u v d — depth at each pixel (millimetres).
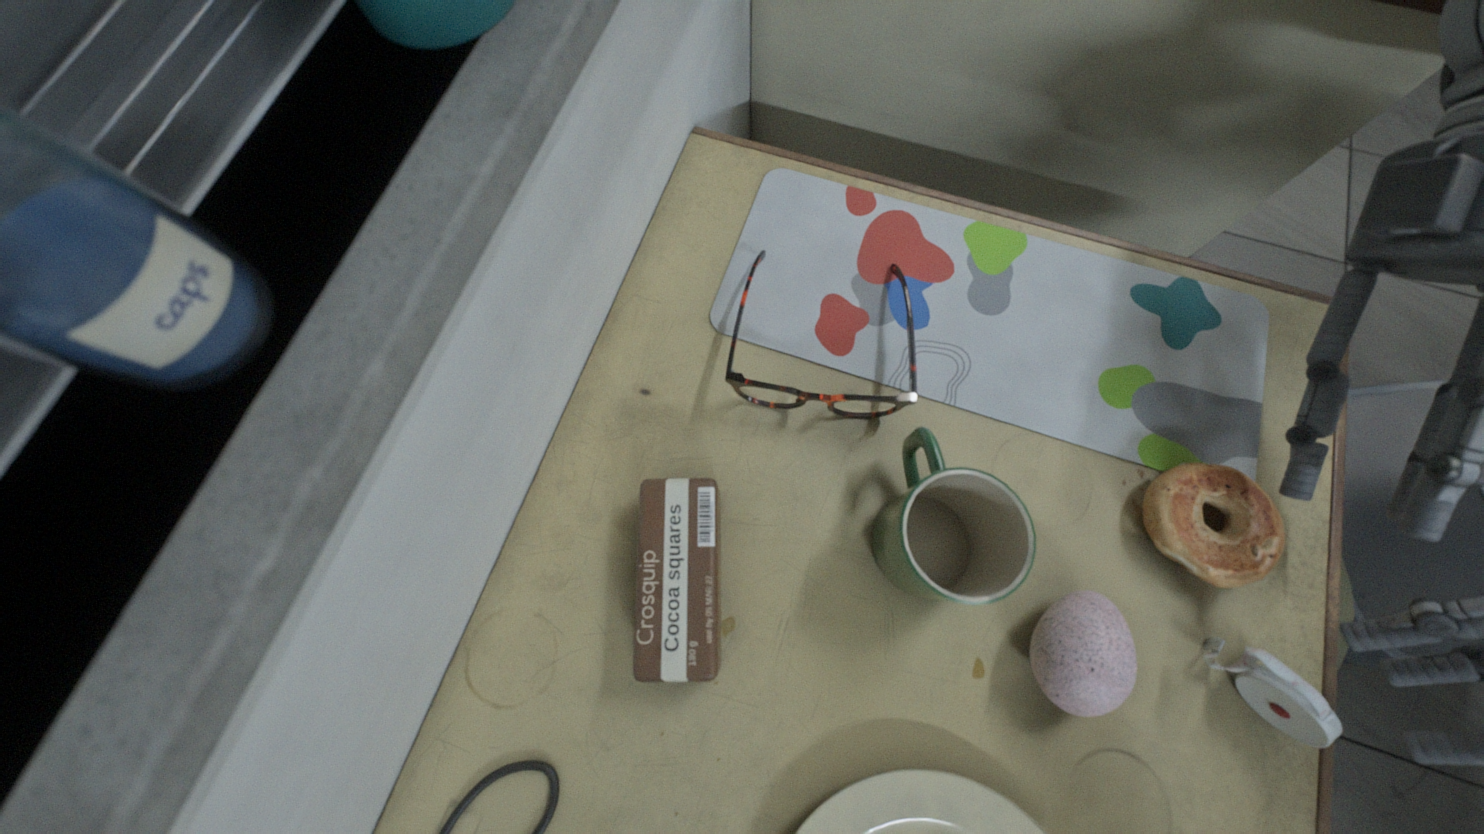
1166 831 369
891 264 490
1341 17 445
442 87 246
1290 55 479
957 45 567
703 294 493
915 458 414
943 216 508
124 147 207
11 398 199
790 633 410
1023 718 390
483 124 239
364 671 318
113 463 199
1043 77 567
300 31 252
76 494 196
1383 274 1304
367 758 349
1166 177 622
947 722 390
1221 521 426
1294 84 498
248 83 239
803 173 525
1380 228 309
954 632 407
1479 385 294
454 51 252
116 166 206
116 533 192
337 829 341
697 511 388
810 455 448
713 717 395
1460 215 290
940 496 417
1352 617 666
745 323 481
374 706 338
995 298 483
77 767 171
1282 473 435
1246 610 407
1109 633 354
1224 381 456
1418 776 1012
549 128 265
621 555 429
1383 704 1046
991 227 503
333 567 269
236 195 232
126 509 194
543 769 383
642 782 384
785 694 398
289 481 196
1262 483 433
